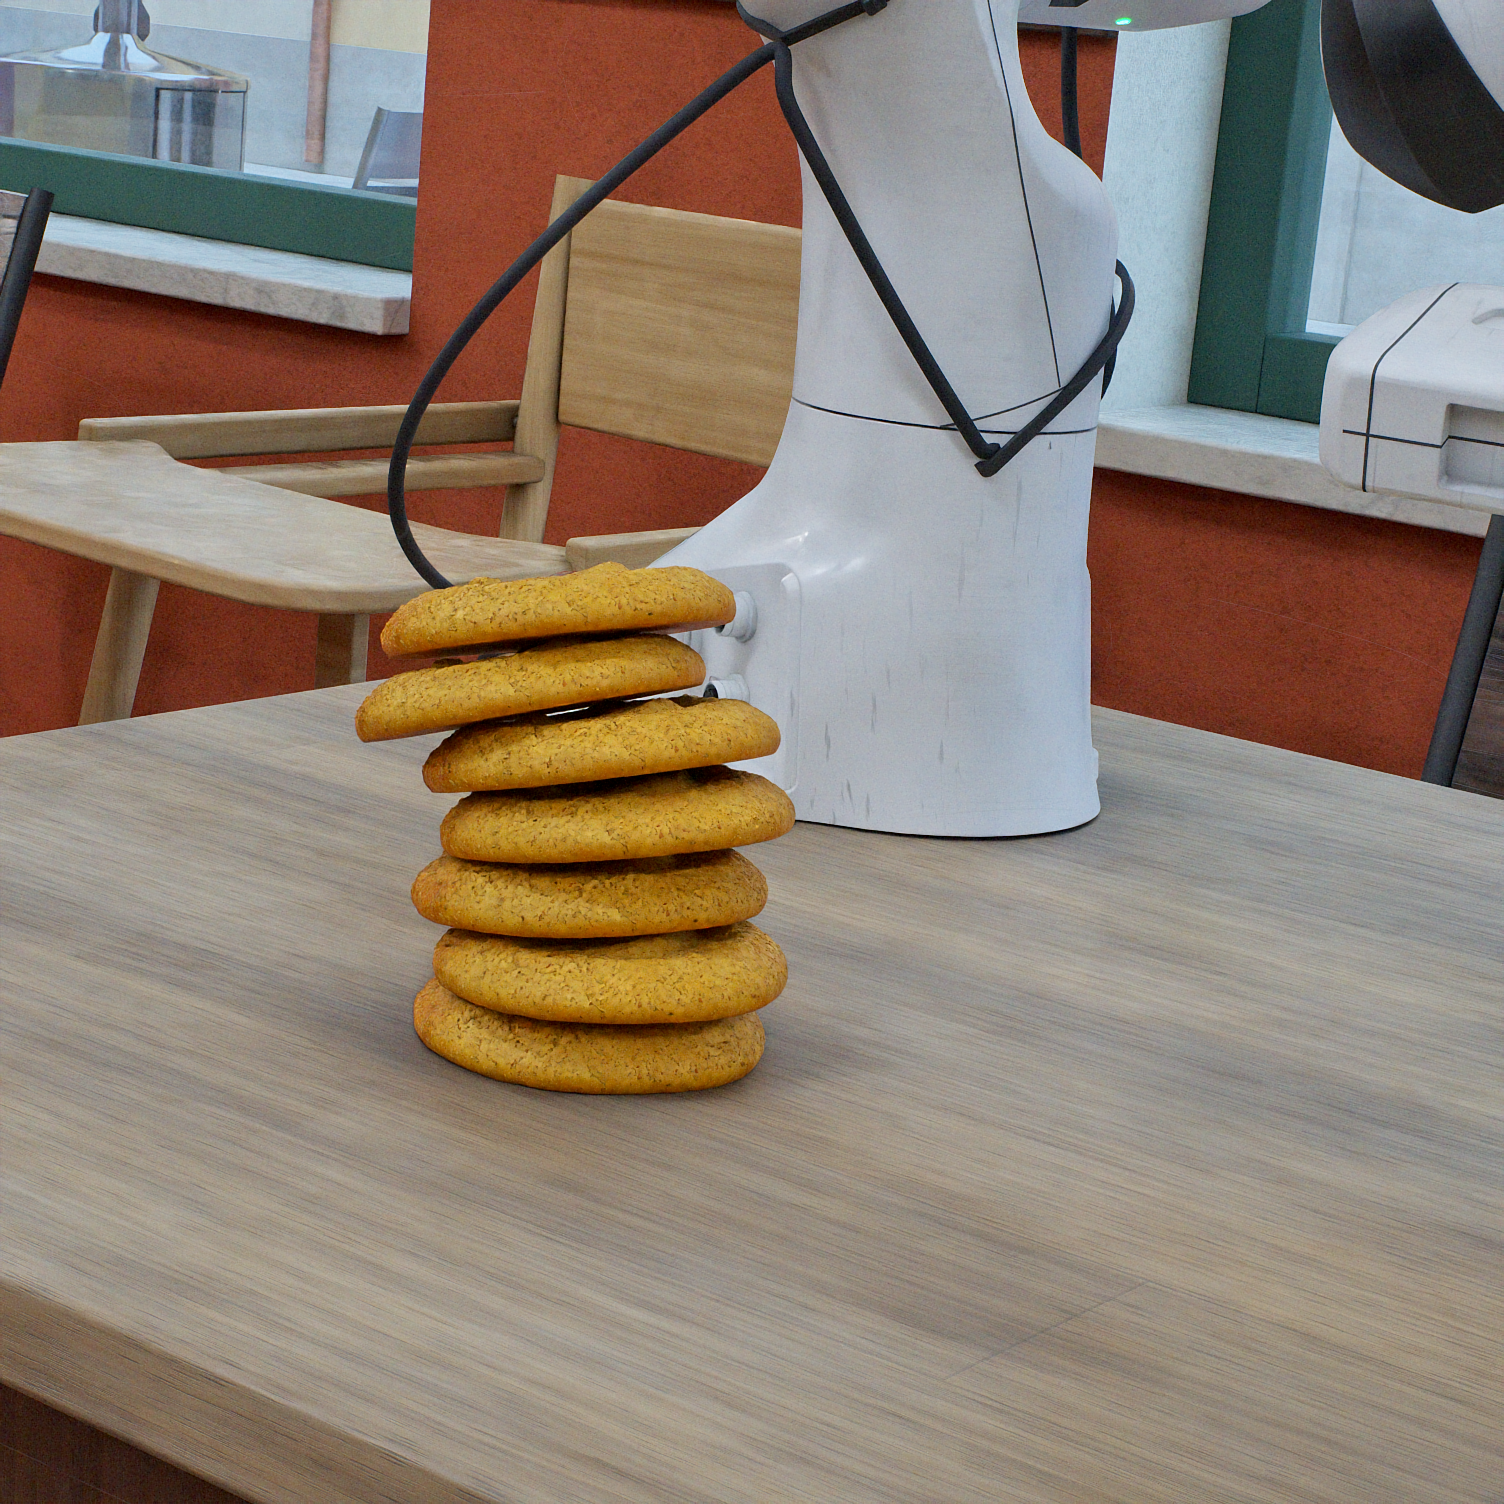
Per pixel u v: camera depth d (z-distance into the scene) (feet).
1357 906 3.683
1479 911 3.710
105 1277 2.359
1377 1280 2.575
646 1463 2.142
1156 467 6.979
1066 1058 3.053
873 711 3.805
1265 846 3.916
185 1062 2.824
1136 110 7.137
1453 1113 2.997
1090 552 7.219
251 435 6.767
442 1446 2.140
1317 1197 2.747
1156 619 7.139
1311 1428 2.290
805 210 3.839
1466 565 6.684
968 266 3.712
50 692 9.361
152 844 3.488
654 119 7.801
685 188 7.770
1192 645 7.092
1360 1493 2.195
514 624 2.801
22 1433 2.650
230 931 3.208
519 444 7.240
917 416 3.756
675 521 7.911
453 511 8.342
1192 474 6.928
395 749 4.002
